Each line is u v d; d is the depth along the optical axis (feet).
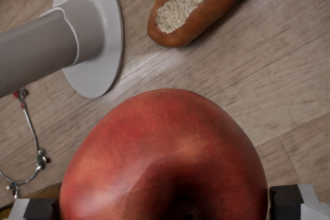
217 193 0.738
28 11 1.816
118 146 0.729
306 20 1.310
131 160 0.713
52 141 1.872
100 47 1.636
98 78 1.683
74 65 1.618
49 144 1.883
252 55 1.406
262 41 1.383
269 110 1.409
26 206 0.774
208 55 1.476
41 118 1.880
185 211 0.744
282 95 1.382
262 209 0.759
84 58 1.619
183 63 1.524
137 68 1.614
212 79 1.484
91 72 1.693
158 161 0.706
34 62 1.487
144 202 0.708
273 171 1.437
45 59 1.510
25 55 1.468
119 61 1.629
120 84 1.660
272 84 1.391
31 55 1.479
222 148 0.726
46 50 1.509
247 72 1.423
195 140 0.717
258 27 1.381
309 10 1.301
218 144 0.726
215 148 0.722
